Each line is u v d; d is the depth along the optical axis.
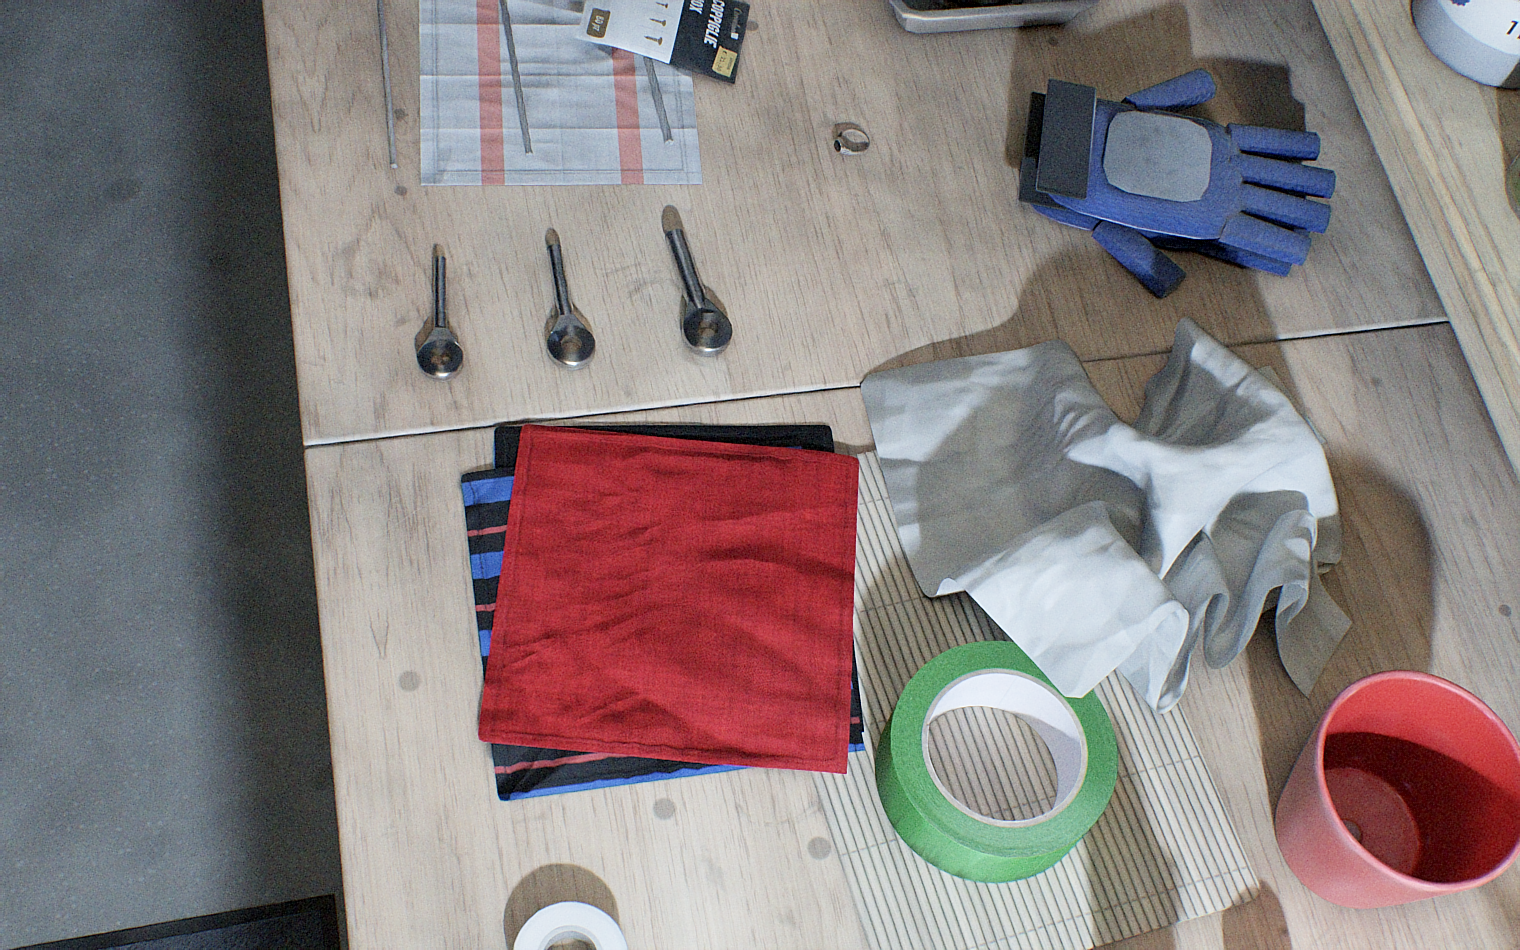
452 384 1.003
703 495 0.981
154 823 1.761
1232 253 1.093
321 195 1.052
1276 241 1.068
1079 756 0.893
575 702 0.919
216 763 1.796
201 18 2.233
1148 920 0.901
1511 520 1.043
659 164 1.090
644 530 0.969
